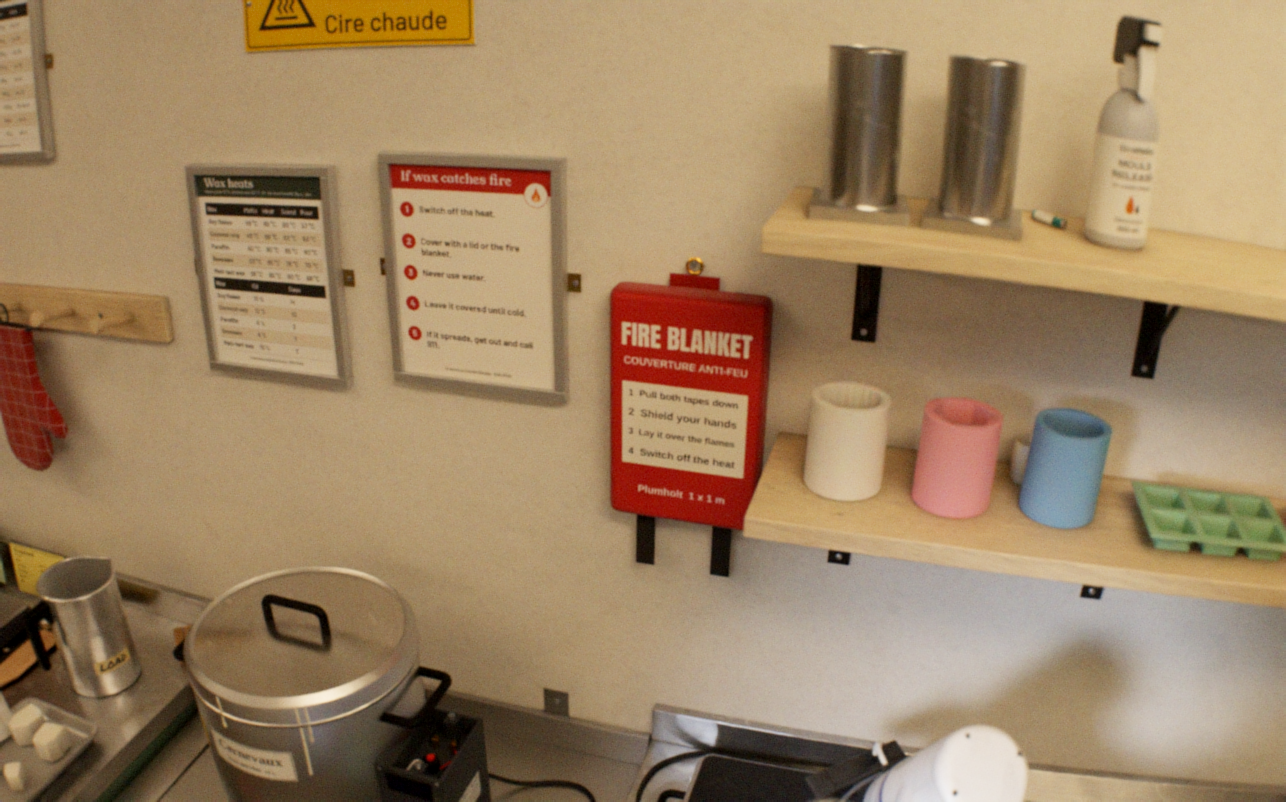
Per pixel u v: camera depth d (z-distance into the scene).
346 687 1.166
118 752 1.385
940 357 1.138
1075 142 0.996
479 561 1.454
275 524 1.551
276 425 1.469
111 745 1.396
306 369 1.396
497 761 1.508
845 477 1.060
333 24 1.183
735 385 1.183
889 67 0.898
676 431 1.230
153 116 1.320
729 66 1.077
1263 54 0.888
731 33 1.061
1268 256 0.923
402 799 1.235
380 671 1.200
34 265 1.504
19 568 1.721
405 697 1.252
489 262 1.246
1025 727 1.300
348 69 1.207
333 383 1.382
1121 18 0.846
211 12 1.228
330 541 1.528
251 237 1.336
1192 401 1.062
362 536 1.504
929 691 1.321
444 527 1.448
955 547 0.987
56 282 1.502
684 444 1.234
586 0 1.091
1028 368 1.111
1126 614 1.190
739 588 1.343
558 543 1.399
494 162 1.183
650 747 1.459
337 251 1.305
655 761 1.431
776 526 1.036
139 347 1.496
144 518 1.650
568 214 1.203
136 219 1.400
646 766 1.422
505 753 1.525
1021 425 1.139
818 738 1.388
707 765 1.361
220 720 1.167
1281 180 0.933
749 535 1.050
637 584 1.388
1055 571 0.963
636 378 1.217
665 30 1.080
